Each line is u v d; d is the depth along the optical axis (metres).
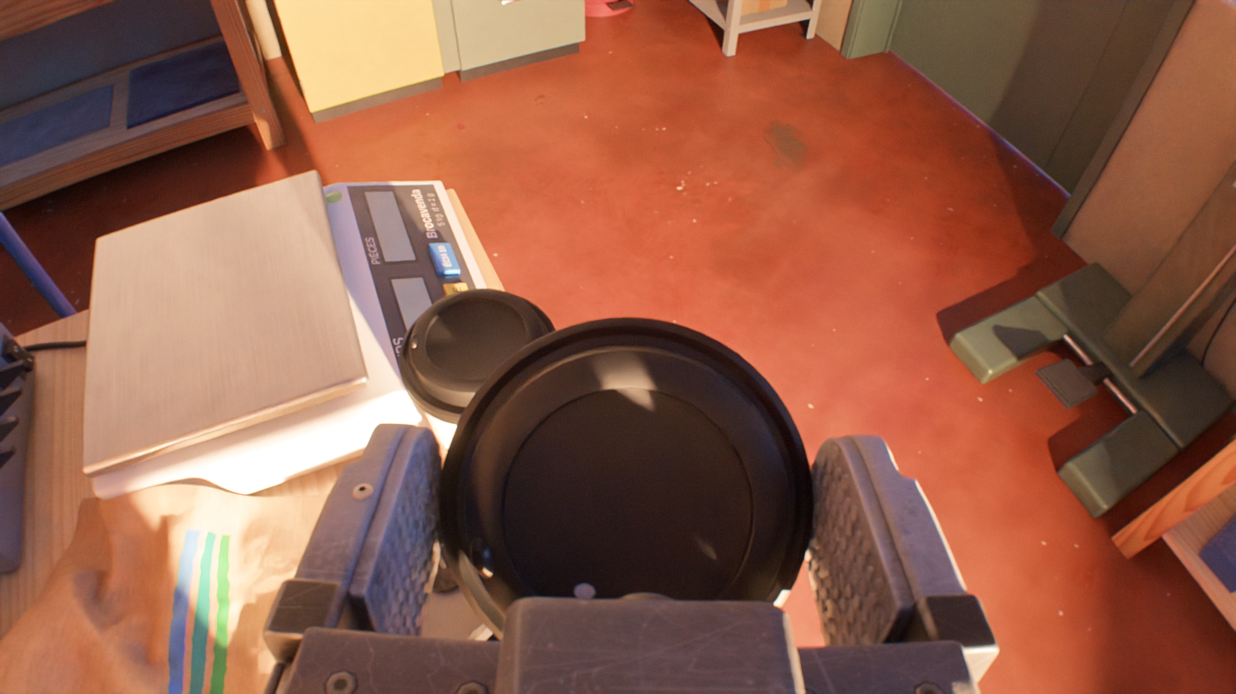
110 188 2.112
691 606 0.075
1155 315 1.449
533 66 2.475
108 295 0.487
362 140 2.218
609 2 2.666
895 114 2.300
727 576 0.143
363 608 0.110
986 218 1.979
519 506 0.145
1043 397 1.588
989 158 2.160
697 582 0.143
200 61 2.232
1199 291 1.314
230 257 0.509
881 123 2.265
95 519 0.460
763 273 1.841
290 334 0.462
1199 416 1.458
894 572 0.112
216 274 0.498
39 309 1.790
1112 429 1.470
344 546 0.115
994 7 2.043
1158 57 1.445
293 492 0.488
